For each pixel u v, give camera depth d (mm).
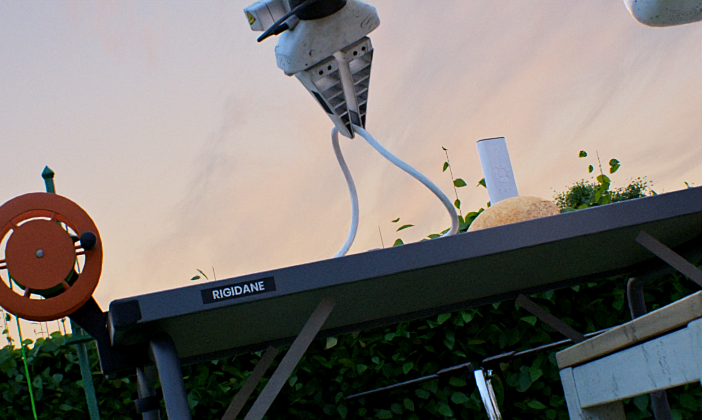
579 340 1897
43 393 3995
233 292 1339
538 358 4279
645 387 1012
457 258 1384
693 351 894
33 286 1417
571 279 1957
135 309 1320
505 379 4288
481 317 4235
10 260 1419
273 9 1405
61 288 1464
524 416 4275
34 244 1427
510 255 1523
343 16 1380
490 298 1932
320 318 1401
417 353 4212
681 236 1743
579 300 4395
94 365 4009
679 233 1702
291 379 4062
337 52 1411
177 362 1351
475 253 1388
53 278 1423
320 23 1367
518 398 4281
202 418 4101
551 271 1796
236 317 1527
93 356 4029
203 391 4025
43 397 3989
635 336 1007
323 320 1401
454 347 4212
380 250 1372
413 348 4232
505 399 4277
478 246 1390
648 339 1015
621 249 1728
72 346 4053
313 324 1399
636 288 1919
